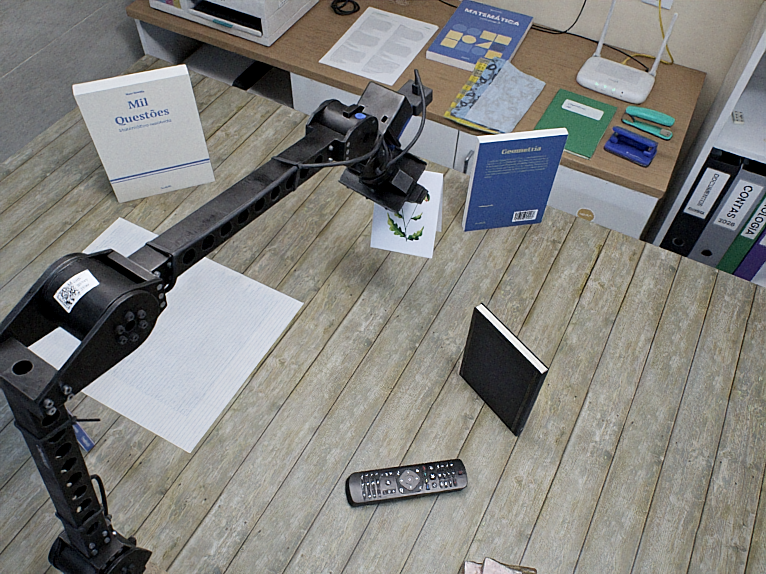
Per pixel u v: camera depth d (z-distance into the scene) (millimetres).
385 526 1016
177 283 1285
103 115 1241
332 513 1025
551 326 1250
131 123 1275
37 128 1893
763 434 1128
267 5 1658
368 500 1018
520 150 1231
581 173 1532
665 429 1128
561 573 982
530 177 1293
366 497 1021
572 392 1166
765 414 1151
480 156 1225
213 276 1298
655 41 1751
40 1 1751
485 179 1275
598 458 1093
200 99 1628
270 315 1246
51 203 1403
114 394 1137
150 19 1824
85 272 592
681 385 1181
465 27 1785
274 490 1045
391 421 1122
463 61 1696
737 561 1000
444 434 1111
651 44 1762
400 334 1229
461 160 1673
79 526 723
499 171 1265
